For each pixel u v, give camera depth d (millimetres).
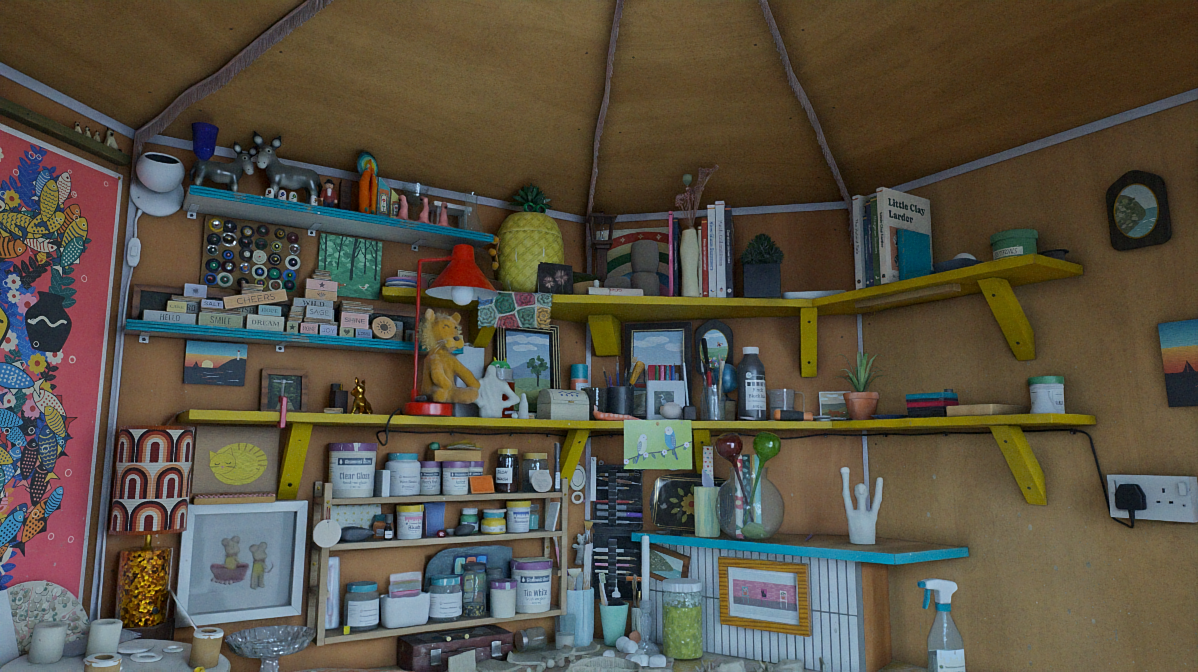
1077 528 1728
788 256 2340
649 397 2208
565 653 2046
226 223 1898
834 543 1990
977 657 1893
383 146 2022
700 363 2337
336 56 1722
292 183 1914
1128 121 1709
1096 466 1706
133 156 1815
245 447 1871
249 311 1860
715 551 2160
